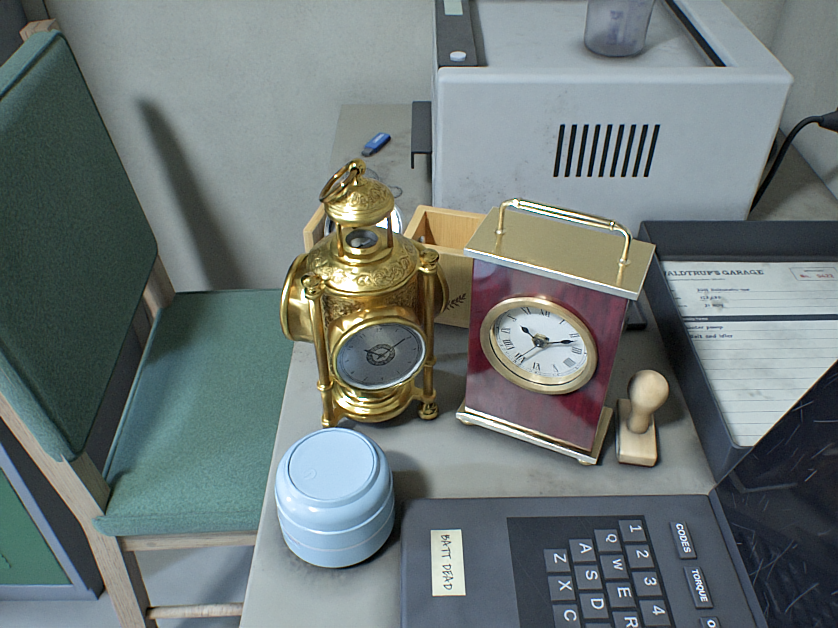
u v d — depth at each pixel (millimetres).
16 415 756
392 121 1067
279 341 1100
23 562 1190
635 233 819
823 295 753
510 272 507
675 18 899
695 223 781
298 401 649
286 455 517
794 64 1020
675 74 705
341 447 518
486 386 589
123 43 1085
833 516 434
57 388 781
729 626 472
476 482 583
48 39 871
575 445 588
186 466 915
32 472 1072
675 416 636
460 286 691
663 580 497
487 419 613
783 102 718
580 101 716
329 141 1191
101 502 874
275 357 1078
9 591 1251
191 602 1290
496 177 772
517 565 505
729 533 517
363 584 517
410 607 482
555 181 775
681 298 749
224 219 1290
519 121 730
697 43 827
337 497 485
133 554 990
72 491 844
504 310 526
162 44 1086
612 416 636
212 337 1104
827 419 455
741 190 783
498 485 581
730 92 710
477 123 731
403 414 637
